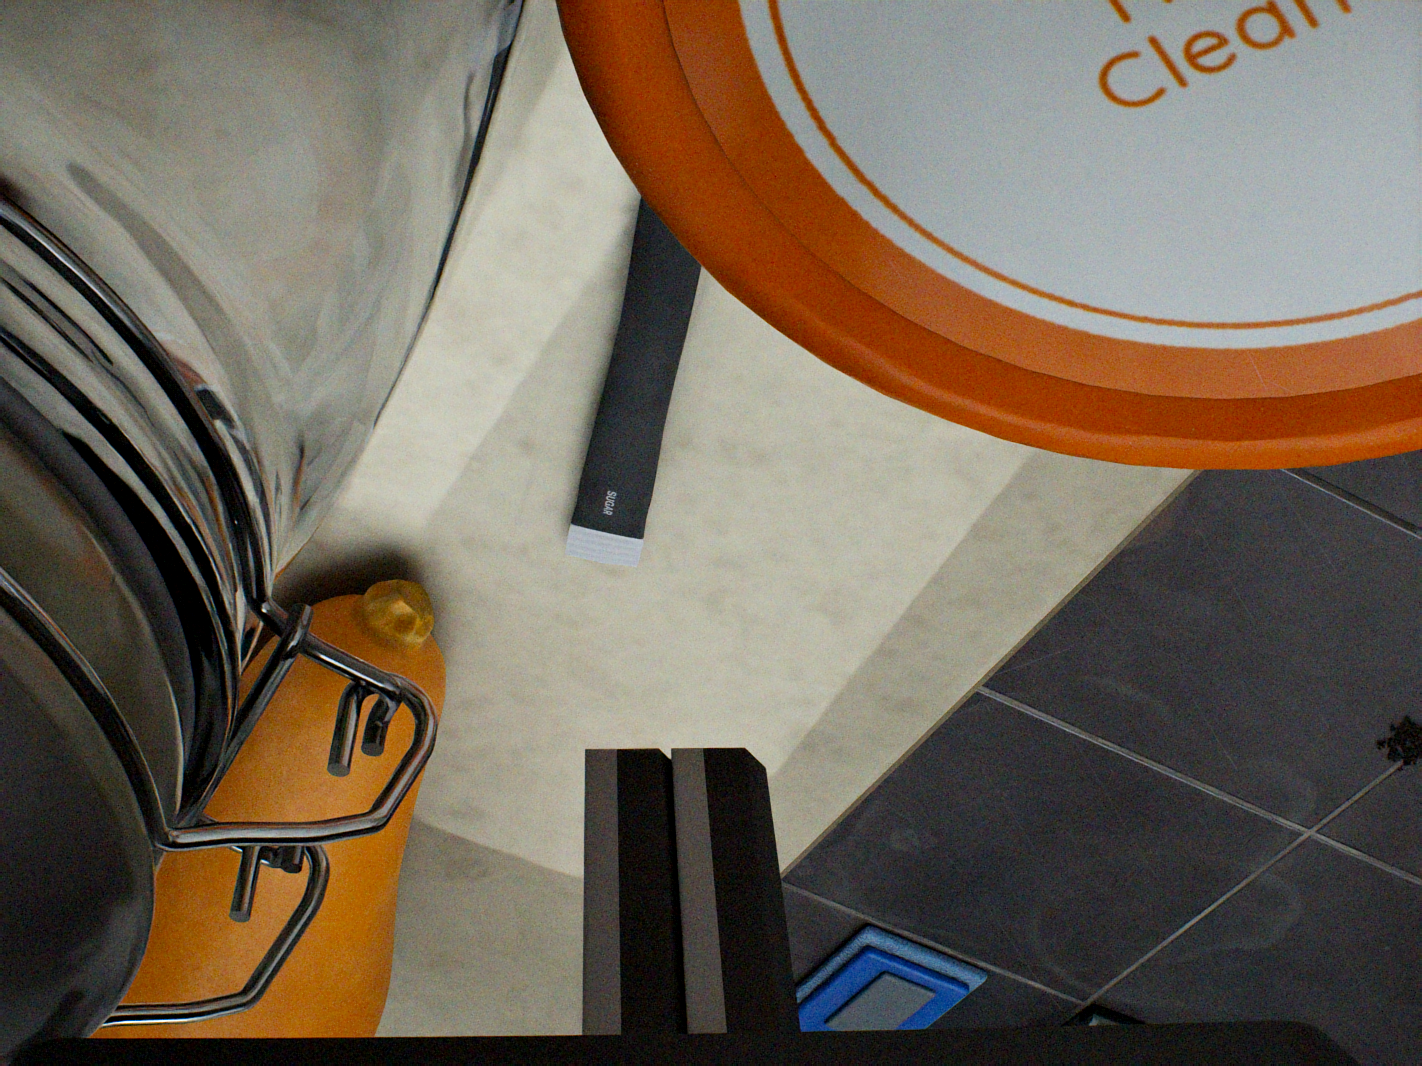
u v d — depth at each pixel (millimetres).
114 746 169
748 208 226
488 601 413
